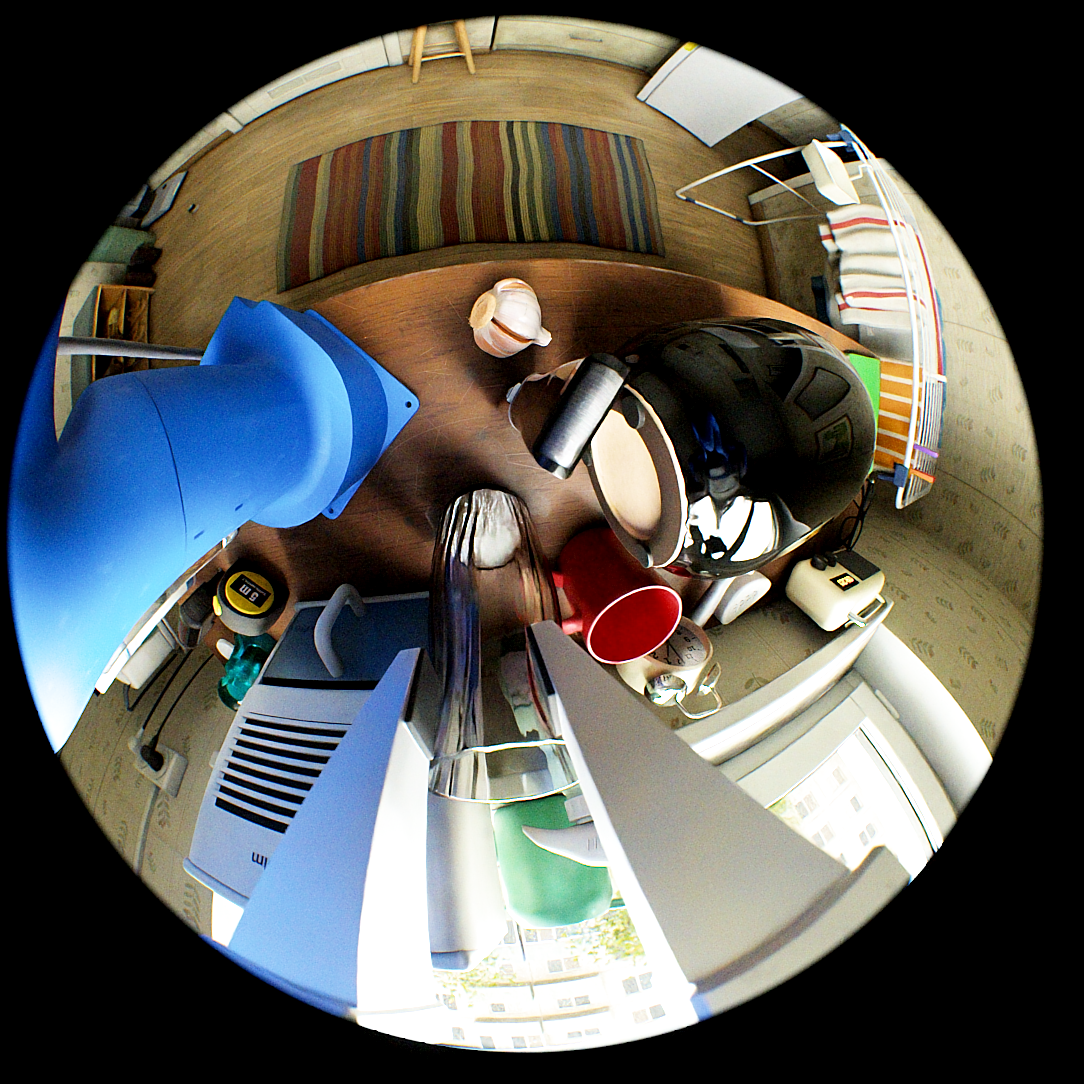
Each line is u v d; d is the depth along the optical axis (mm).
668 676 226
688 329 105
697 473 105
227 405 68
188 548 58
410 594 269
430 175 533
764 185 511
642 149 497
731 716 244
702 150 455
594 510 270
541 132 457
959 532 265
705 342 97
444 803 109
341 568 256
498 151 506
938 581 266
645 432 119
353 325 169
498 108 359
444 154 485
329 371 123
